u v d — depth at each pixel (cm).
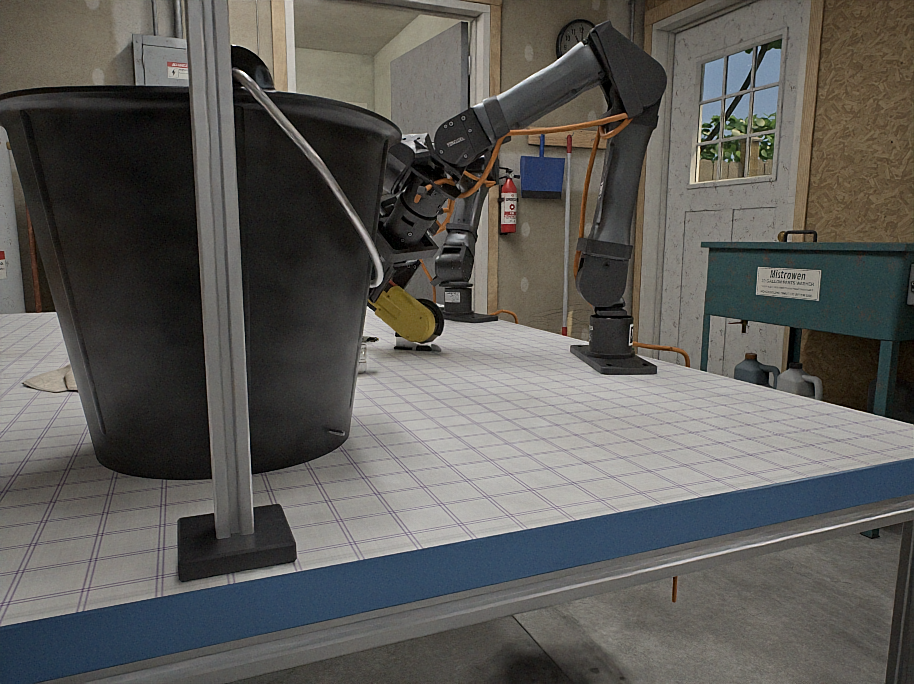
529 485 48.1
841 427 63.2
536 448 56.6
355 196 50.5
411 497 45.8
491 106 88.9
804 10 281.4
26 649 31.1
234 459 36.9
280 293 47.3
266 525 38.5
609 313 92.4
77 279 45.9
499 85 346.9
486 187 151.6
